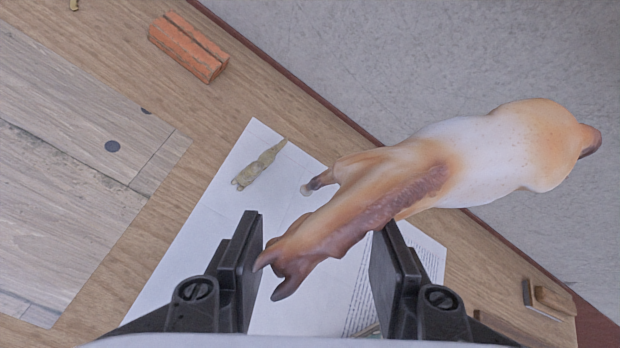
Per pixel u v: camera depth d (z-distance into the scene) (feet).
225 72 1.480
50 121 1.046
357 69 1.505
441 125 0.533
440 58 1.322
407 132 1.720
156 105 1.253
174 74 1.340
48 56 1.109
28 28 1.107
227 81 1.468
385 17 1.264
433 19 1.208
